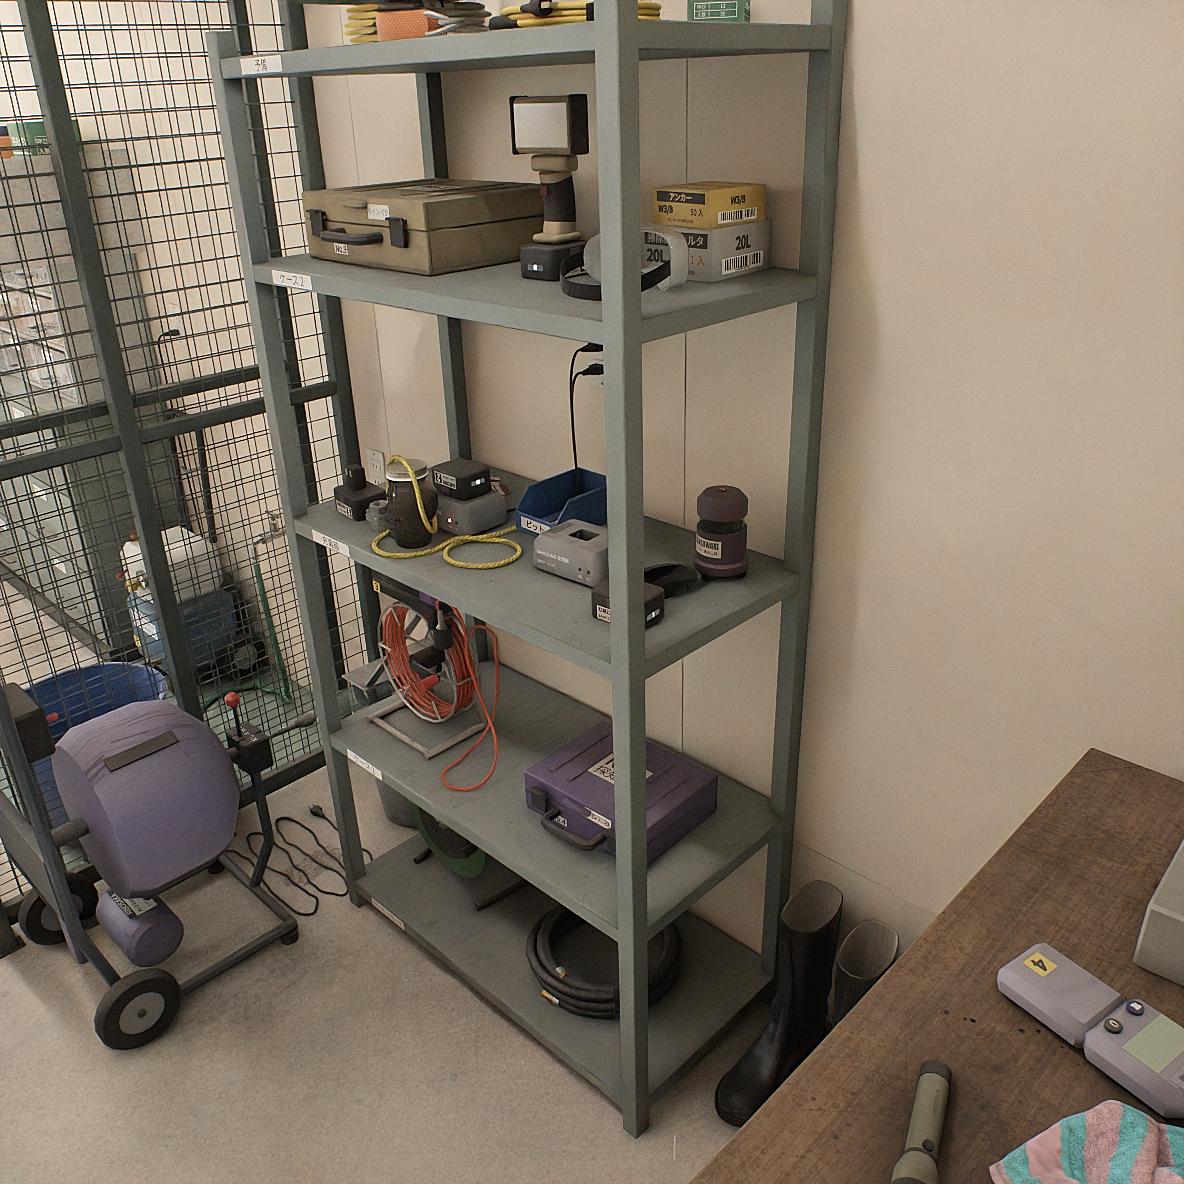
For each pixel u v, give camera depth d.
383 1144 1.854
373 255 1.667
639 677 1.444
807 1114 0.938
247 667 3.360
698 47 1.179
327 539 1.909
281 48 2.266
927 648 1.609
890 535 1.589
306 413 2.718
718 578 1.681
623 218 1.169
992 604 1.505
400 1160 1.824
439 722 2.223
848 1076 0.972
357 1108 1.923
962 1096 0.947
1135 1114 0.891
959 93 1.296
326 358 2.483
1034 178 1.268
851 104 1.401
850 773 1.806
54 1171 1.817
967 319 1.389
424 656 2.135
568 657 1.512
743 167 1.553
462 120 1.943
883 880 1.835
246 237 1.755
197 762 2.054
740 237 1.477
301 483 1.970
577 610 1.596
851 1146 0.907
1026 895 1.179
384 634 2.211
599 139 1.149
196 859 2.079
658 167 1.663
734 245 1.471
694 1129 1.862
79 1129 1.893
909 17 1.307
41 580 3.762
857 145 1.415
